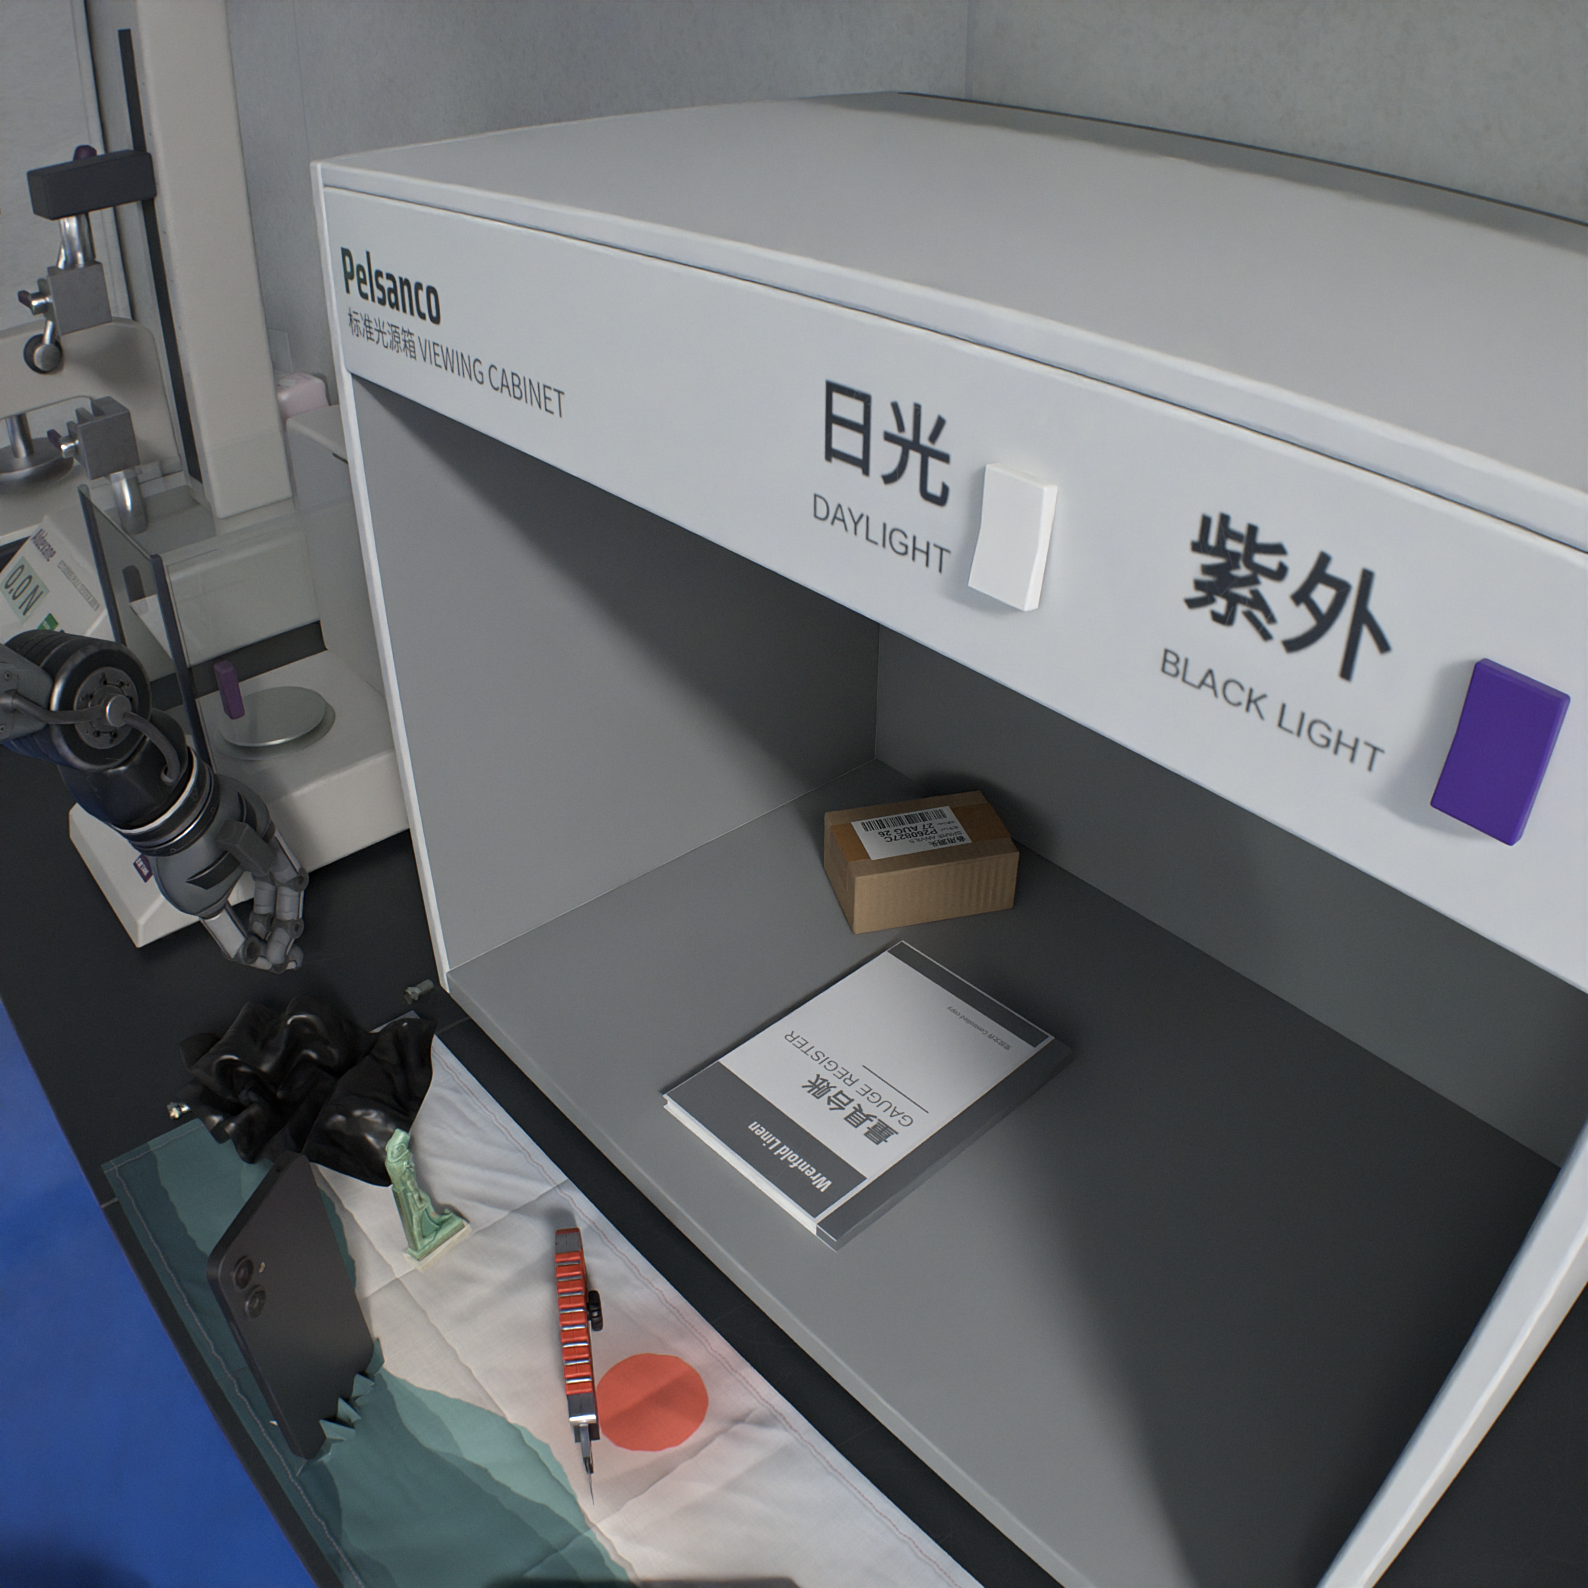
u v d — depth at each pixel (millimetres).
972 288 366
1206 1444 620
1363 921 813
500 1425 663
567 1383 647
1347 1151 776
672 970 917
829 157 579
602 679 899
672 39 1047
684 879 1000
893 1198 745
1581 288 425
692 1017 879
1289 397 294
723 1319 722
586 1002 890
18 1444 1467
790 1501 631
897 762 1115
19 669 568
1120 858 959
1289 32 668
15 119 2155
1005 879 954
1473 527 270
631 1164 780
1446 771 289
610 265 471
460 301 563
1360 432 283
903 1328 684
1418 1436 375
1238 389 303
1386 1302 684
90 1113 833
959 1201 754
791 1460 650
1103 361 329
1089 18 760
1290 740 329
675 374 466
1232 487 314
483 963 921
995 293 361
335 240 637
